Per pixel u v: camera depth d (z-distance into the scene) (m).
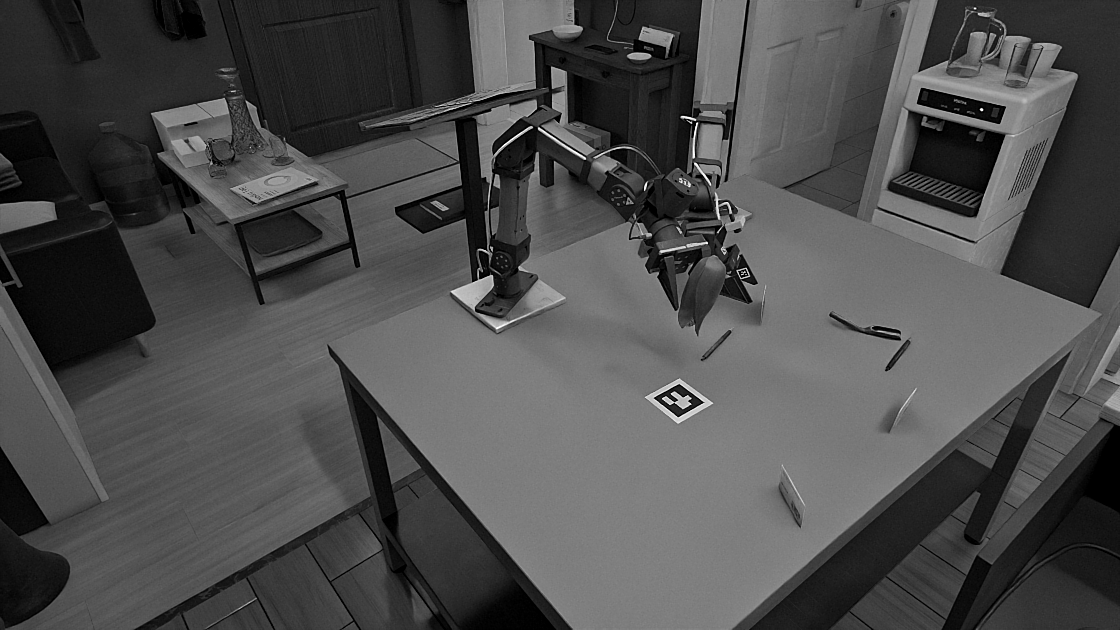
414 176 4.157
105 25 3.498
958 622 0.926
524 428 1.345
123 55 3.593
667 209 1.328
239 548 2.070
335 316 3.013
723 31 3.135
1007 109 2.007
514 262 1.592
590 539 1.138
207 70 3.853
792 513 1.174
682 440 1.312
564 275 1.788
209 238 3.591
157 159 3.884
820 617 1.606
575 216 3.719
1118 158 2.188
